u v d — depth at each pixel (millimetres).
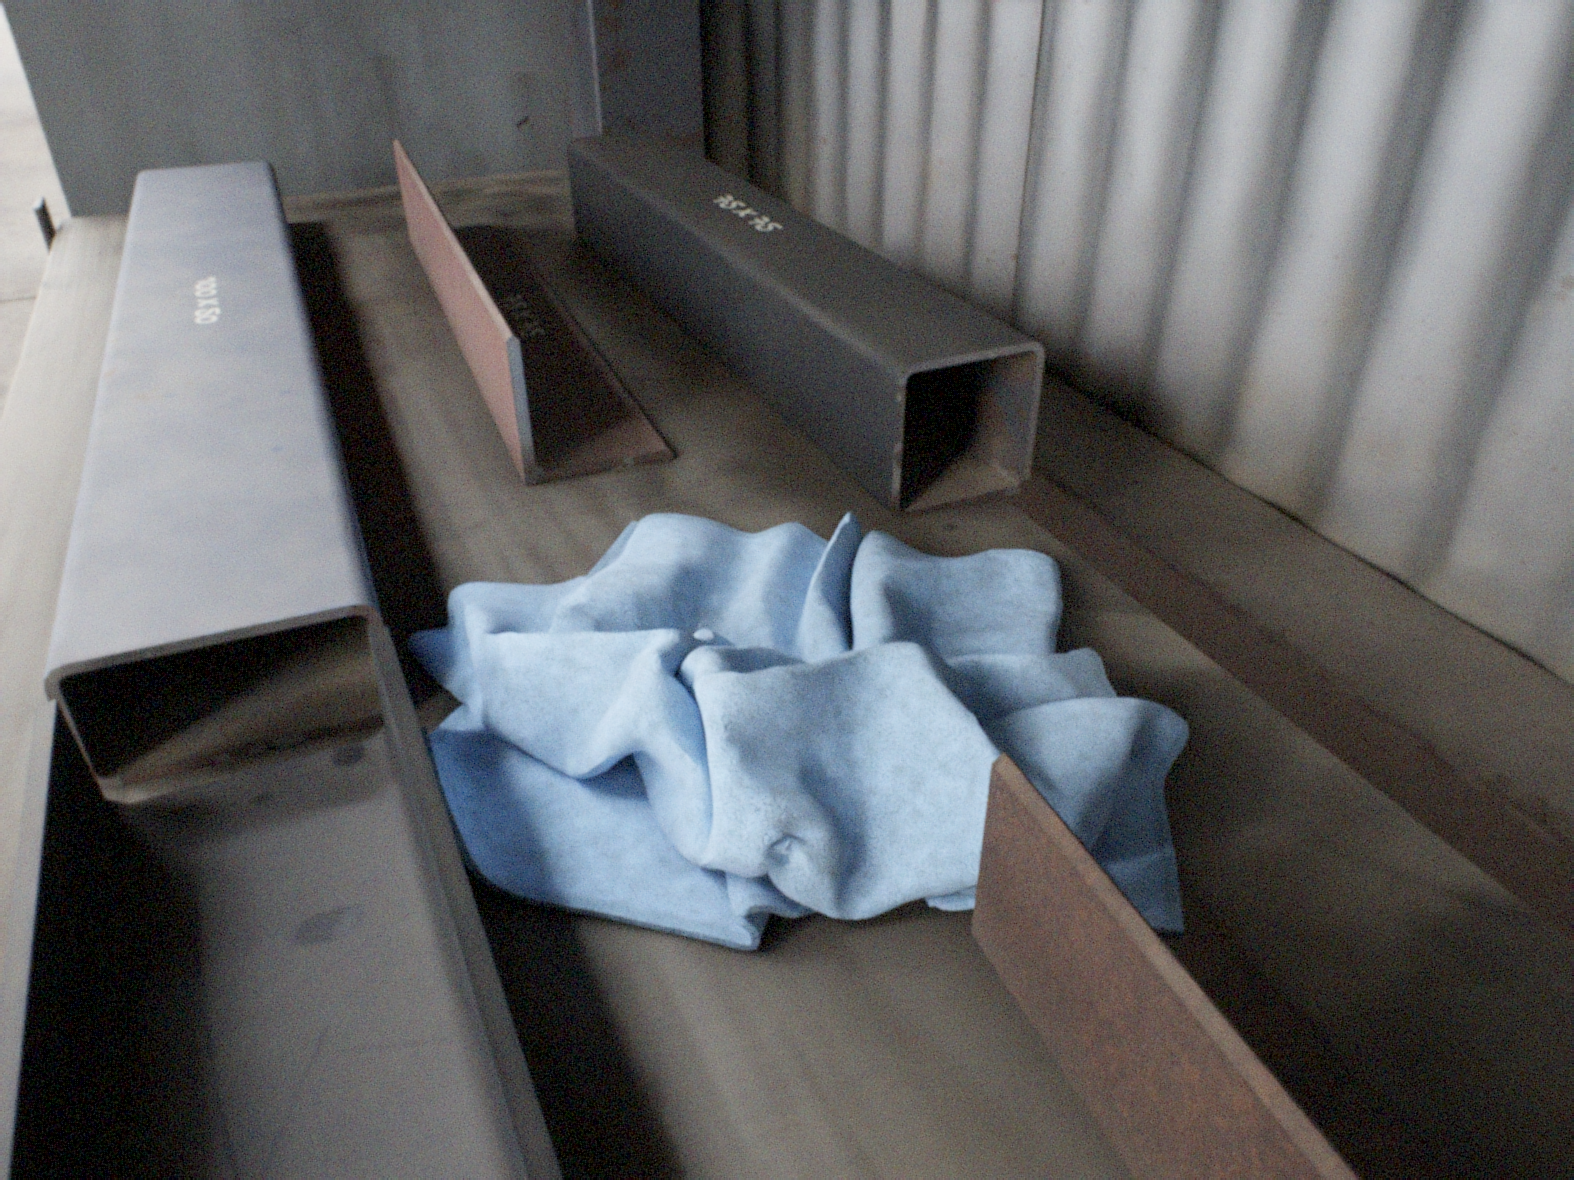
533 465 559
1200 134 674
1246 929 331
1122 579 669
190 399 527
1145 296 770
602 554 508
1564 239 498
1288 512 698
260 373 552
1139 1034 254
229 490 452
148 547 415
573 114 1108
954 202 948
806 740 348
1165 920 323
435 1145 271
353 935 323
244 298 645
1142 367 787
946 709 347
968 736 340
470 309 626
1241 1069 222
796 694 345
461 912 273
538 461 567
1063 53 772
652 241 744
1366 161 595
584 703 378
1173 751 380
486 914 337
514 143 1141
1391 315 585
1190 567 624
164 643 365
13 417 633
